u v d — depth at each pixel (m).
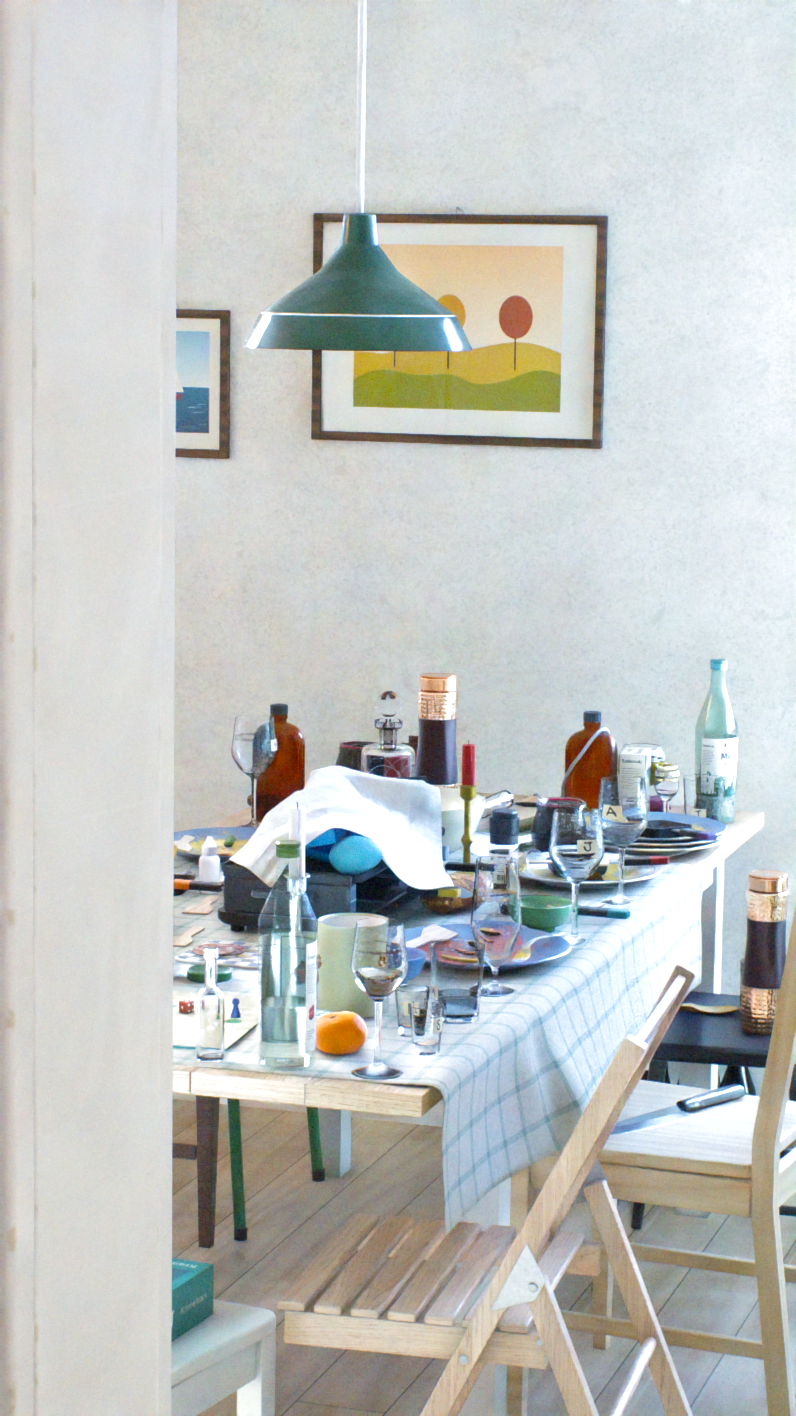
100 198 0.890
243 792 6.290
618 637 6.002
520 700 6.081
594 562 5.997
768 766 5.942
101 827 0.917
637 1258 4.905
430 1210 5.679
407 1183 5.845
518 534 6.038
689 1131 4.604
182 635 6.287
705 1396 4.756
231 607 6.246
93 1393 0.936
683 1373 4.854
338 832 4.516
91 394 0.892
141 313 0.924
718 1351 4.484
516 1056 3.998
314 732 6.225
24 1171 0.878
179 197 6.166
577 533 6.000
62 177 0.864
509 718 6.092
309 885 4.489
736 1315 5.129
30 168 0.843
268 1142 6.106
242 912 4.530
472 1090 3.831
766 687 5.923
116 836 0.928
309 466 6.154
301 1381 4.794
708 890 5.576
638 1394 4.760
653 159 5.859
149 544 0.940
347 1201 5.726
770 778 5.944
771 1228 4.428
